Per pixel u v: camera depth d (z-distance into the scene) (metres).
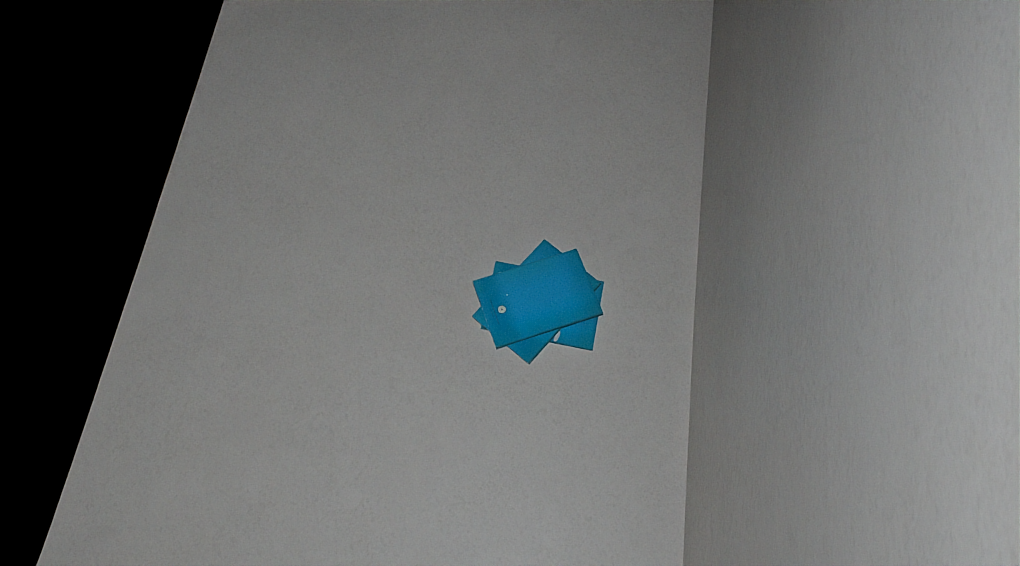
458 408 1.063
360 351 1.089
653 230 1.162
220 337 1.094
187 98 1.214
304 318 1.105
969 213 0.438
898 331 0.501
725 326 0.932
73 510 1.010
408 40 1.276
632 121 1.228
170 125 1.172
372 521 1.010
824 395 0.607
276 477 1.028
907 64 0.542
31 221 0.886
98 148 0.996
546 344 1.093
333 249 1.144
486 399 1.068
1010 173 0.406
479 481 1.029
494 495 1.023
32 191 0.881
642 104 1.239
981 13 0.457
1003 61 0.427
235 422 1.052
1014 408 0.377
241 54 1.261
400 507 1.016
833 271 0.622
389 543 1.000
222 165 1.190
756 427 0.765
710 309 1.020
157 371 1.076
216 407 1.059
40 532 0.984
